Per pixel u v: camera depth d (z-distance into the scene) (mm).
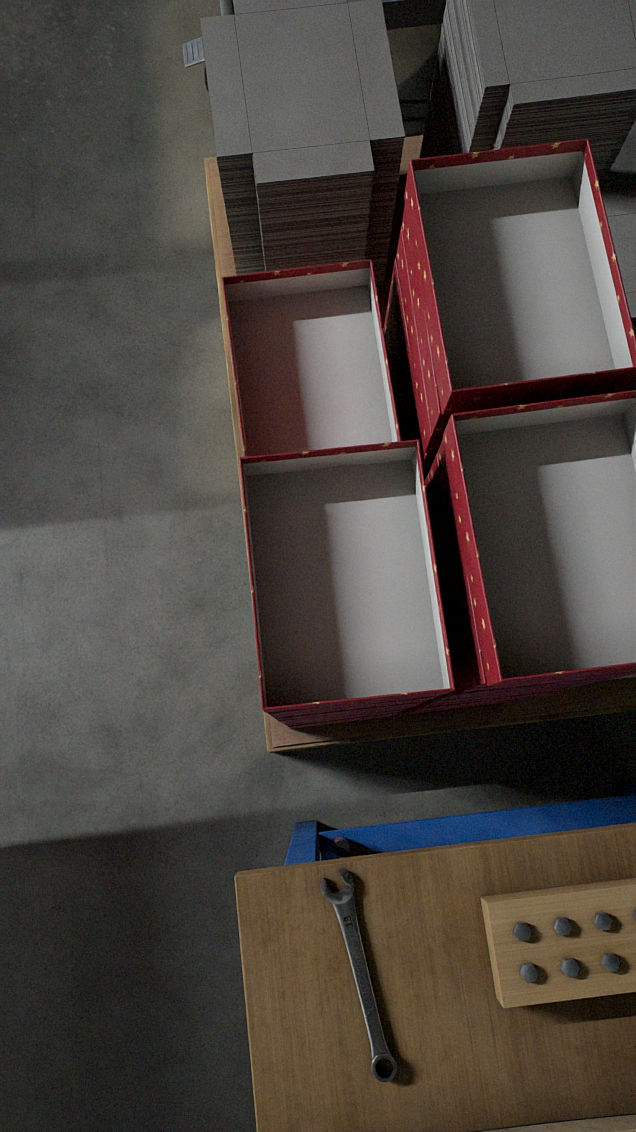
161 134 1816
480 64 1113
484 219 821
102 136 1814
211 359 1696
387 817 1492
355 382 953
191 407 1672
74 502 1626
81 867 1473
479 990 694
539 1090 678
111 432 1659
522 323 795
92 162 1799
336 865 716
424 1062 682
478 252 812
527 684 803
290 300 976
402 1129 672
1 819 1491
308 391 950
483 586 686
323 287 973
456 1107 675
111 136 1814
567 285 804
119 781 1506
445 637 730
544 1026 688
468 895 711
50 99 1835
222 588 1587
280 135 1180
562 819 1281
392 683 770
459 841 1273
